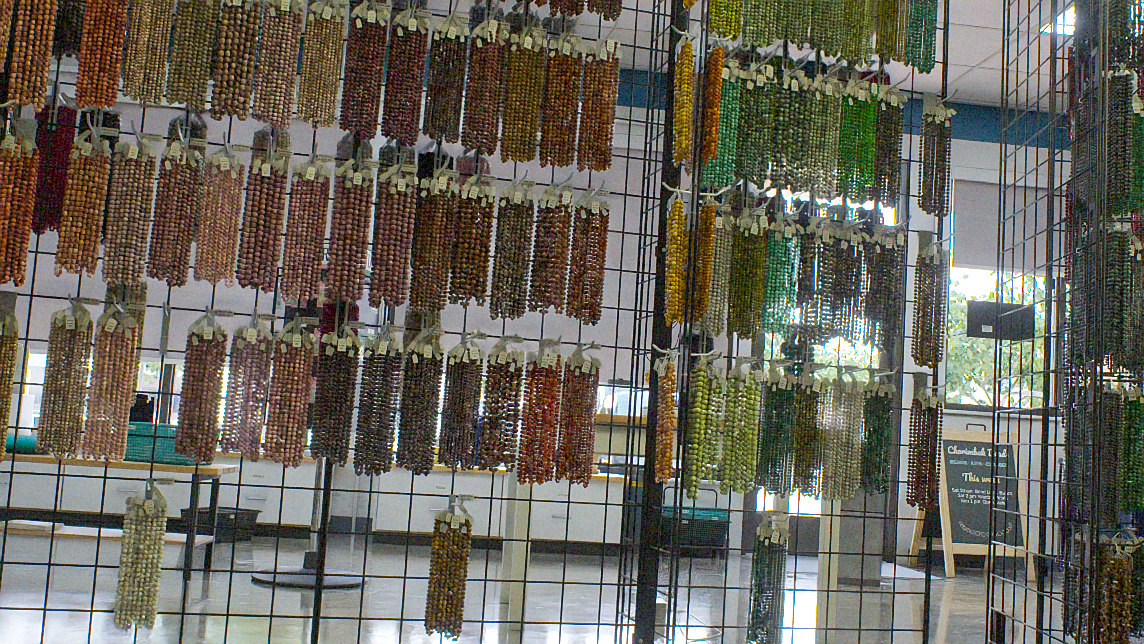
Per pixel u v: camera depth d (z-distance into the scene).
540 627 3.968
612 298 7.192
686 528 6.733
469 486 6.420
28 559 4.753
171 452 4.599
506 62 2.224
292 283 2.031
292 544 6.032
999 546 6.647
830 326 2.315
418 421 2.064
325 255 4.734
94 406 1.927
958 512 6.685
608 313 7.180
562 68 2.207
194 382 1.969
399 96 2.110
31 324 6.789
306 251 2.040
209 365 1.983
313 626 2.014
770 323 2.270
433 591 2.055
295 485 6.316
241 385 1.988
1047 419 2.353
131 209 1.964
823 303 2.293
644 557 2.185
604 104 2.148
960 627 4.606
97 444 1.916
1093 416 2.064
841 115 2.355
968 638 4.331
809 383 2.271
